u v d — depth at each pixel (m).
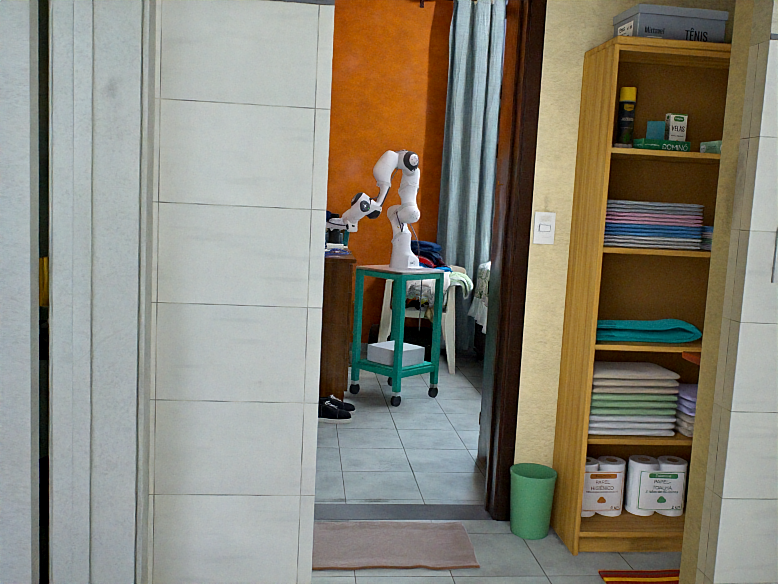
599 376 2.682
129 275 1.390
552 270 2.899
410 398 4.772
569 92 2.825
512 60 3.344
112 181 1.368
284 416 1.584
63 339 1.391
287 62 1.500
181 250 1.522
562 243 2.891
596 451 2.987
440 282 4.719
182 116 1.492
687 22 2.595
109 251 1.381
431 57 5.943
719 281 1.757
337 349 4.420
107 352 1.402
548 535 2.881
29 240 1.321
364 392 4.862
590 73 2.732
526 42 2.787
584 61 2.797
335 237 5.117
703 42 2.531
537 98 2.804
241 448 1.582
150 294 1.456
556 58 2.805
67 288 1.381
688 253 2.646
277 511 1.606
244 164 1.515
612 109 2.546
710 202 2.915
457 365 5.810
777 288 1.665
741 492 1.714
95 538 1.441
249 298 1.547
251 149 1.513
